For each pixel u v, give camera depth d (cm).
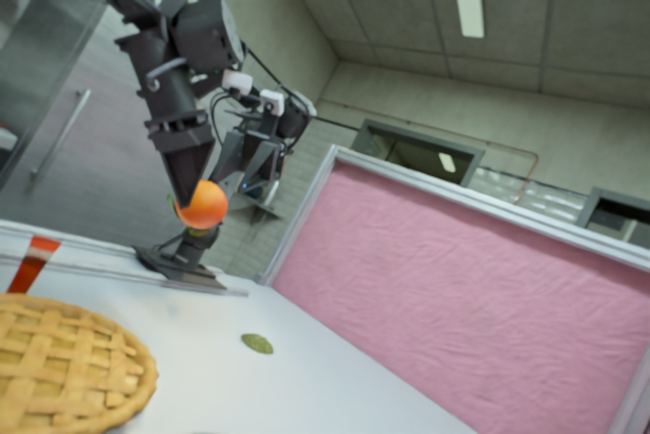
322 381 73.6
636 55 170.8
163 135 39.7
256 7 233.0
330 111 303.7
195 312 74.8
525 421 89.0
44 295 52.5
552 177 210.0
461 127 245.1
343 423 60.7
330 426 57.5
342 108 298.5
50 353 35.2
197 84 44.1
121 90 125.6
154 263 82.4
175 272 84.9
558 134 215.2
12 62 139.5
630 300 86.7
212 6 40.8
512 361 93.5
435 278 108.9
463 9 186.8
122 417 32.0
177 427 40.2
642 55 169.4
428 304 107.7
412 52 252.3
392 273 115.5
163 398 43.7
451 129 248.1
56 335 38.2
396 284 113.6
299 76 285.7
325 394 68.3
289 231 134.9
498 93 239.8
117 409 32.6
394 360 107.7
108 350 40.8
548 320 92.5
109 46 118.0
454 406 97.0
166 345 56.0
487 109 240.2
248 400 52.7
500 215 101.2
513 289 98.4
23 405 28.6
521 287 97.6
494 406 92.6
